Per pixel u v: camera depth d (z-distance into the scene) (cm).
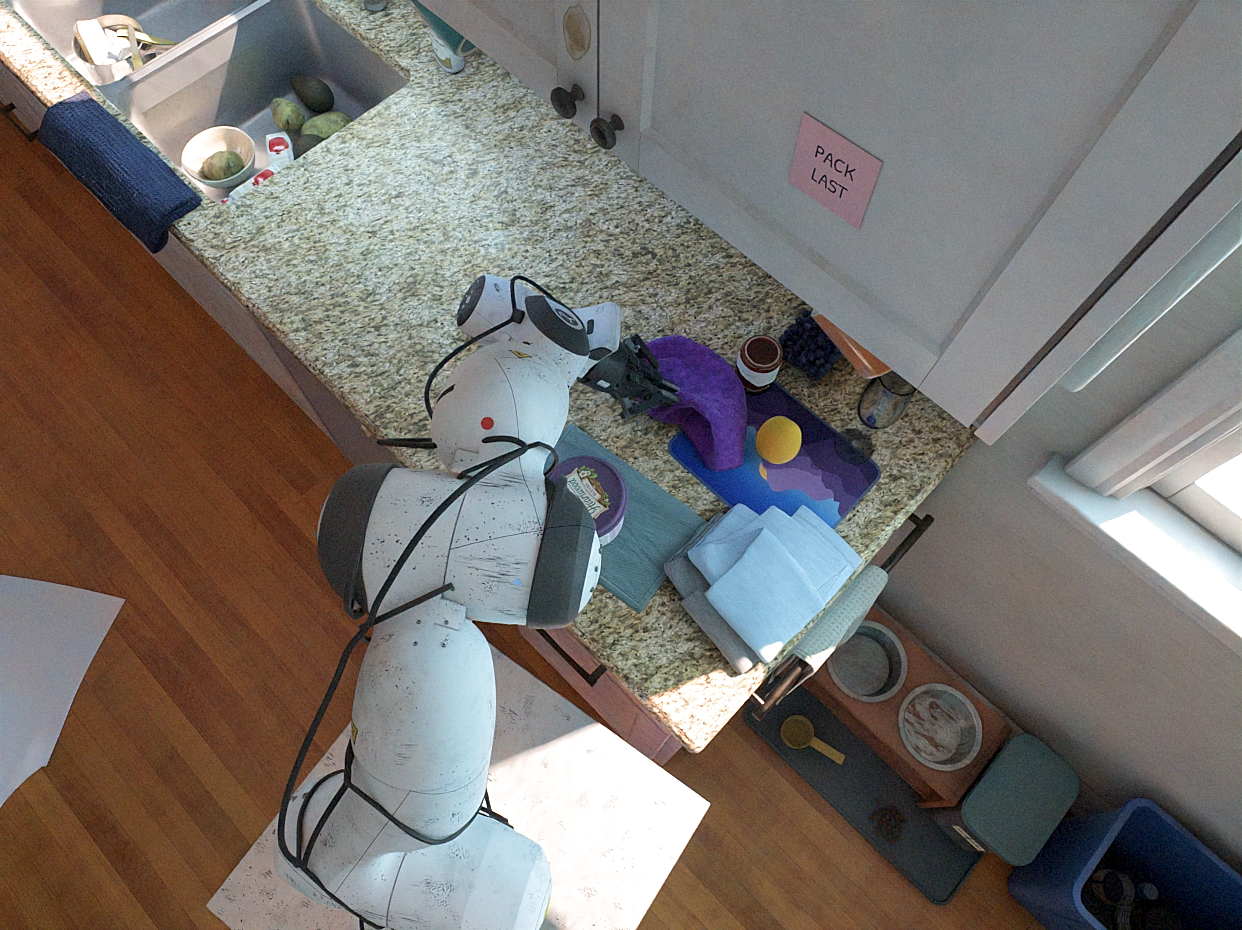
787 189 75.6
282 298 136.4
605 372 113.9
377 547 63.0
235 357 235.6
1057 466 120.9
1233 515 112.9
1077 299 60.2
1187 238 51.4
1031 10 49.7
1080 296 59.9
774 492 125.1
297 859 70.7
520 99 154.4
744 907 184.8
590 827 111.1
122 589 209.2
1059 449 121.0
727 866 187.9
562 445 126.8
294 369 162.5
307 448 225.3
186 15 192.8
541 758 114.3
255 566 212.3
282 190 145.0
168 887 183.8
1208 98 45.4
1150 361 99.9
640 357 123.3
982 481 139.2
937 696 187.1
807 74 65.1
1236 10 41.9
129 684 200.3
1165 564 115.5
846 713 195.7
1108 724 162.0
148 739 195.6
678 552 120.1
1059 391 113.5
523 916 73.9
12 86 193.6
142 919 181.2
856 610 130.3
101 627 205.2
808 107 67.3
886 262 72.8
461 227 142.8
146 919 181.3
